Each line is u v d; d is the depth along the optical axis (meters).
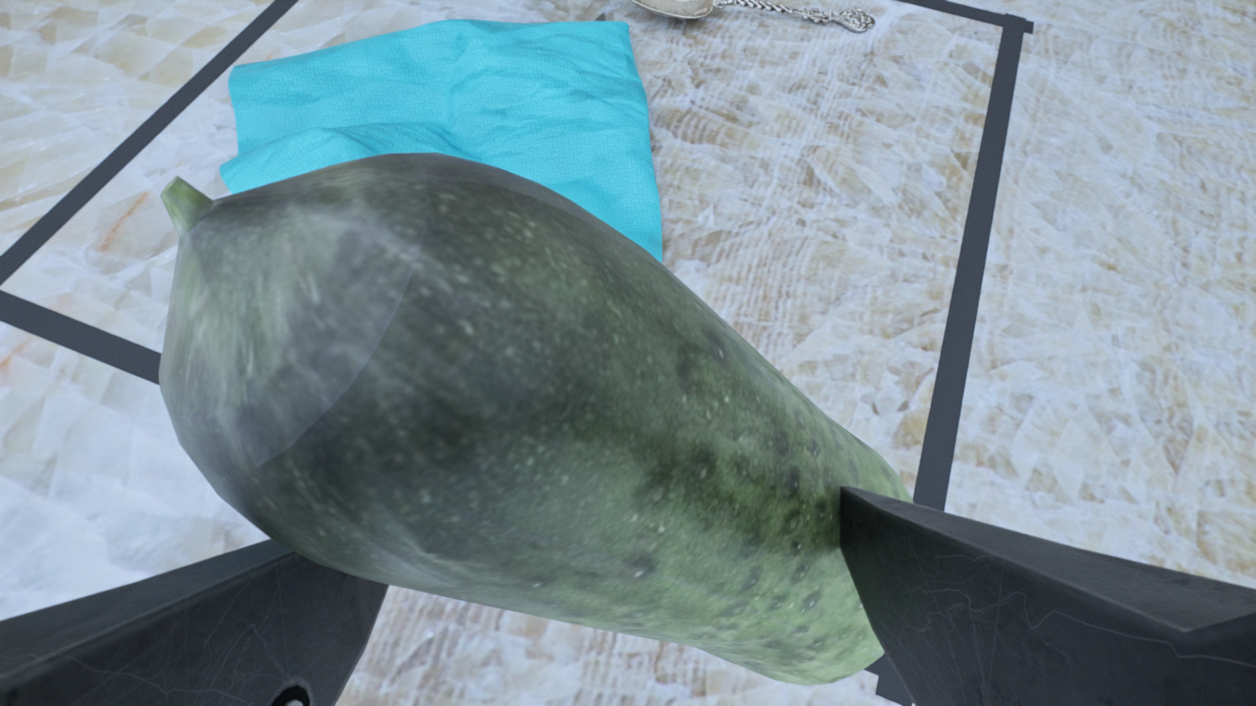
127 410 0.330
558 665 0.283
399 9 0.478
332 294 0.051
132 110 0.424
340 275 0.051
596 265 0.064
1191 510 0.324
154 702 0.056
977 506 0.321
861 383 0.350
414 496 0.053
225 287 0.054
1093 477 0.330
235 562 0.070
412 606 0.292
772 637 0.101
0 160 0.401
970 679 0.069
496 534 0.059
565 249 0.061
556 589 0.072
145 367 0.341
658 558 0.075
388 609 0.291
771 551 0.088
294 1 0.478
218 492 0.061
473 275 0.054
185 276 0.057
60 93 0.429
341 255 0.052
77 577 0.293
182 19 0.466
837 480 0.102
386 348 0.051
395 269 0.052
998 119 0.445
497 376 0.053
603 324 0.061
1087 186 0.420
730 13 0.488
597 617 0.081
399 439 0.051
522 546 0.062
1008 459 0.333
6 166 0.399
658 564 0.076
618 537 0.070
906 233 0.398
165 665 0.057
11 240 0.375
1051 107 0.453
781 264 0.384
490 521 0.058
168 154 0.408
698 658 0.286
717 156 0.422
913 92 0.455
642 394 0.065
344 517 0.054
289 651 0.073
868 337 0.363
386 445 0.051
